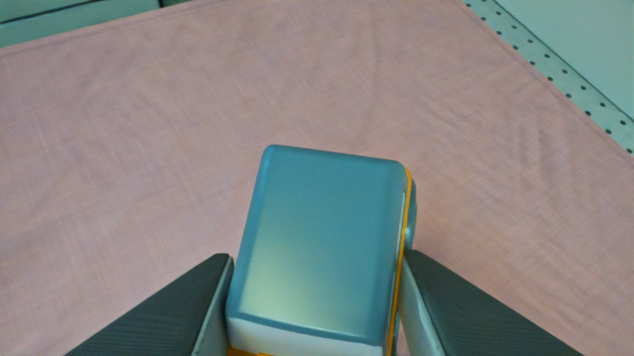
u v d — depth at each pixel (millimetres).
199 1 410
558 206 341
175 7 400
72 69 344
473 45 435
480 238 315
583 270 313
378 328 96
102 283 260
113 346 84
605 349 284
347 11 434
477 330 87
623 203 352
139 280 264
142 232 280
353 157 109
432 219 318
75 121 318
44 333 241
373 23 430
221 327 104
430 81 397
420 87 391
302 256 101
